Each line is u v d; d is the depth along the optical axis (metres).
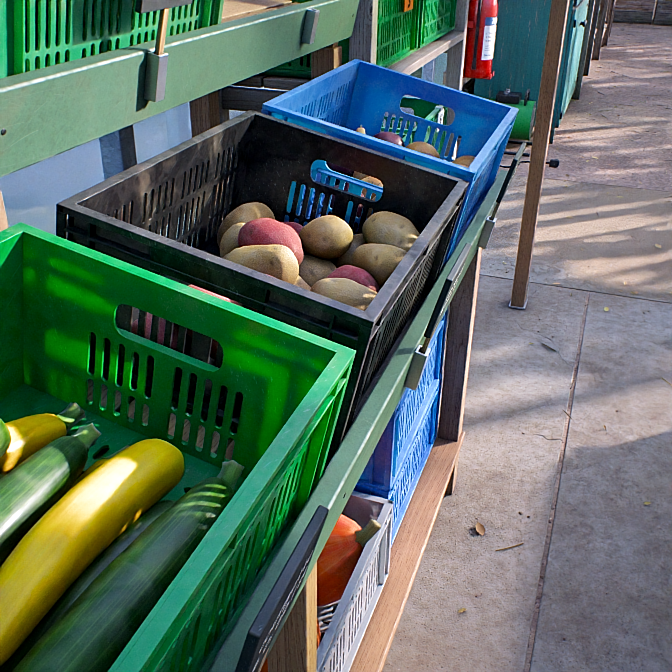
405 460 1.384
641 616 1.460
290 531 0.589
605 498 1.755
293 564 0.418
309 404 0.517
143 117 0.828
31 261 0.639
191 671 0.483
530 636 1.420
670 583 1.534
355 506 1.276
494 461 1.868
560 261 2.950
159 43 0.786
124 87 0.774
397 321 0.851
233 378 0.622
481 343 2.381
